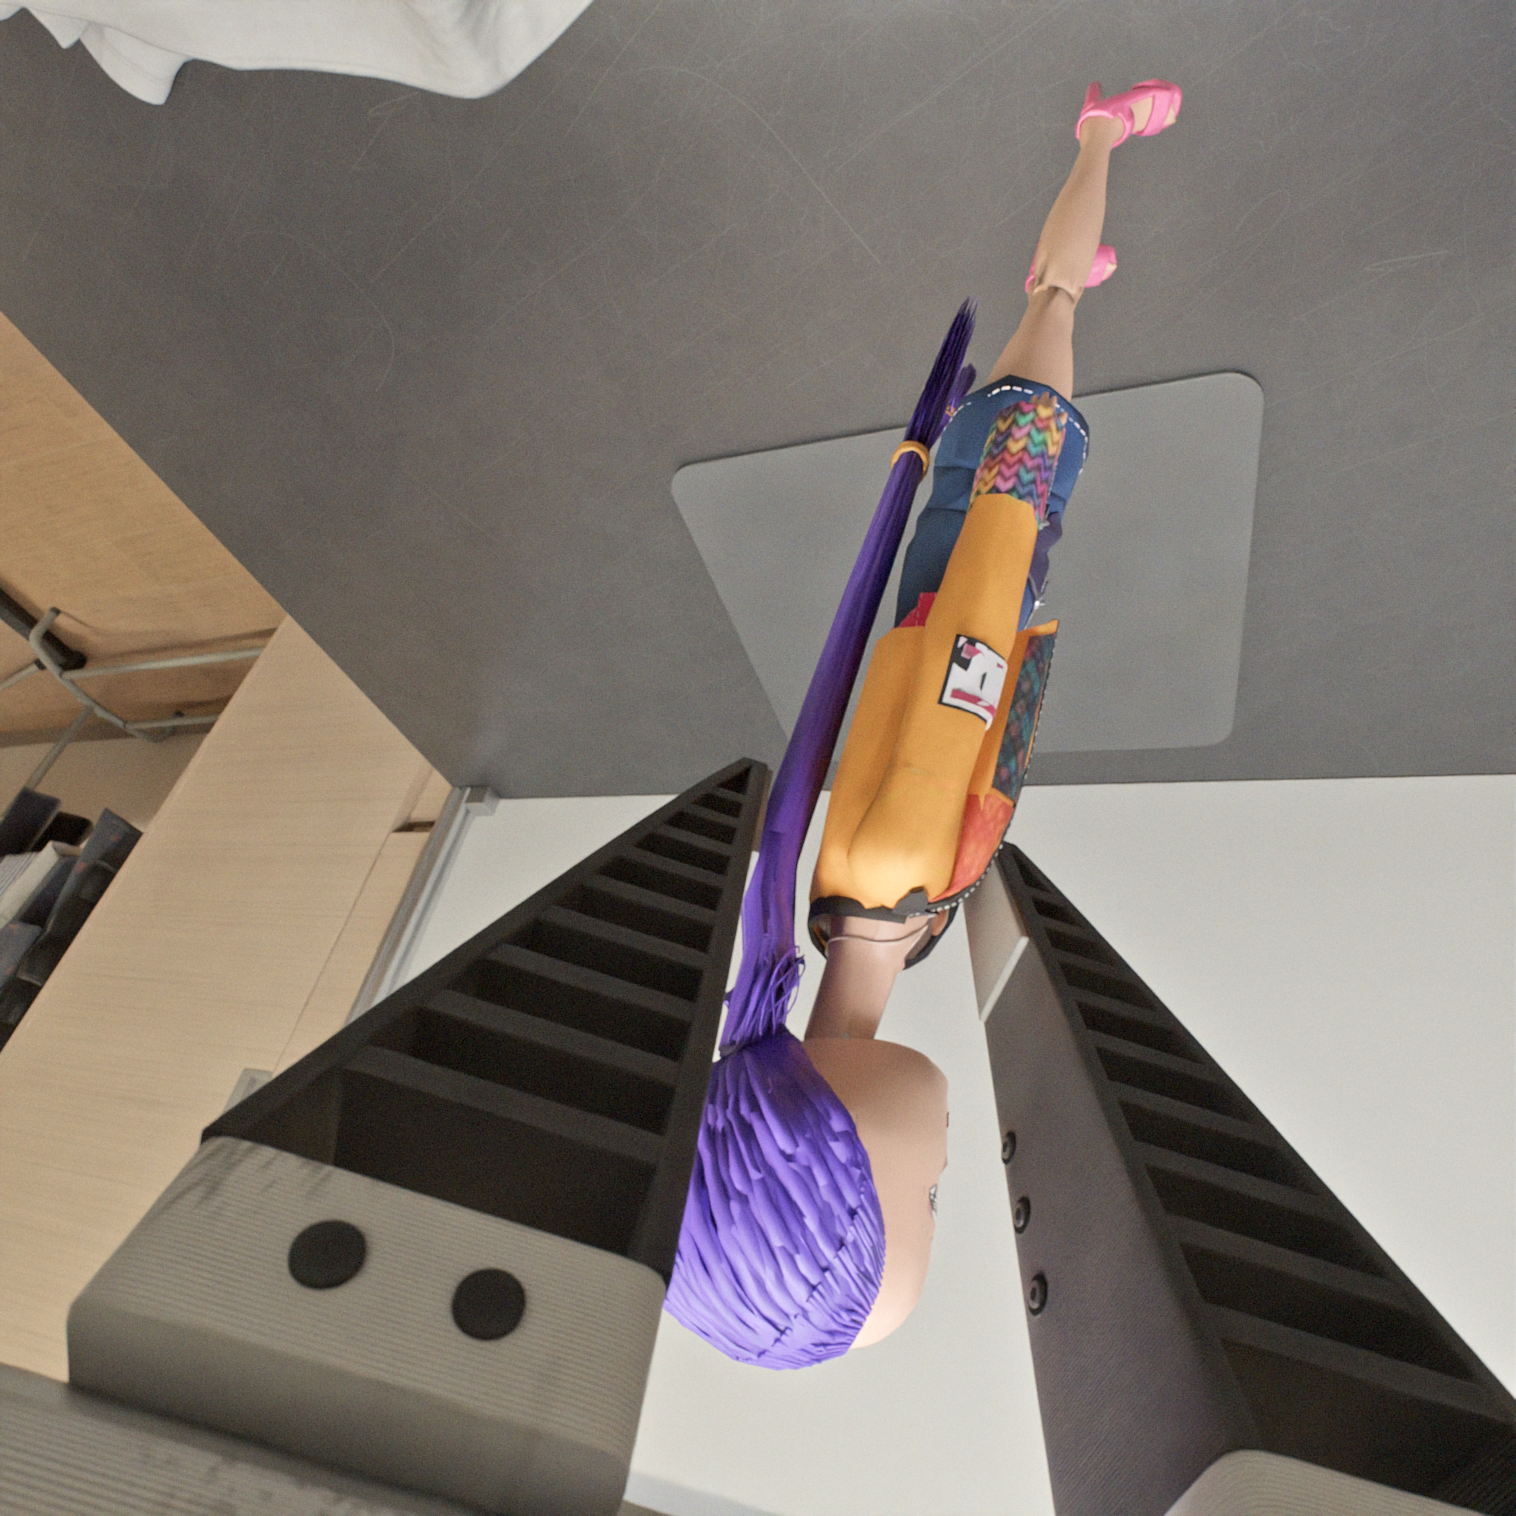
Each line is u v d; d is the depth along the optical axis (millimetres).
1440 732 753
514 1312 56
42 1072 1266
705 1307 118
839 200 523
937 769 134
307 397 716
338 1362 52
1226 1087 107
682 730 972
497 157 542
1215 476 608
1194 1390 69
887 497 196
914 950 173
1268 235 492
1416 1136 650
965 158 493
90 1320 52
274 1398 53
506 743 1064
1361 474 589
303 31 495
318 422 734
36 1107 1229
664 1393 715
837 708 169
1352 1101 676
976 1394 649
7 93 569
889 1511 627
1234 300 522
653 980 99
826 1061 134
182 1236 55
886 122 487
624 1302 60
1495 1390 75
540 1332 57
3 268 676
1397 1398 73
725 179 526
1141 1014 117
